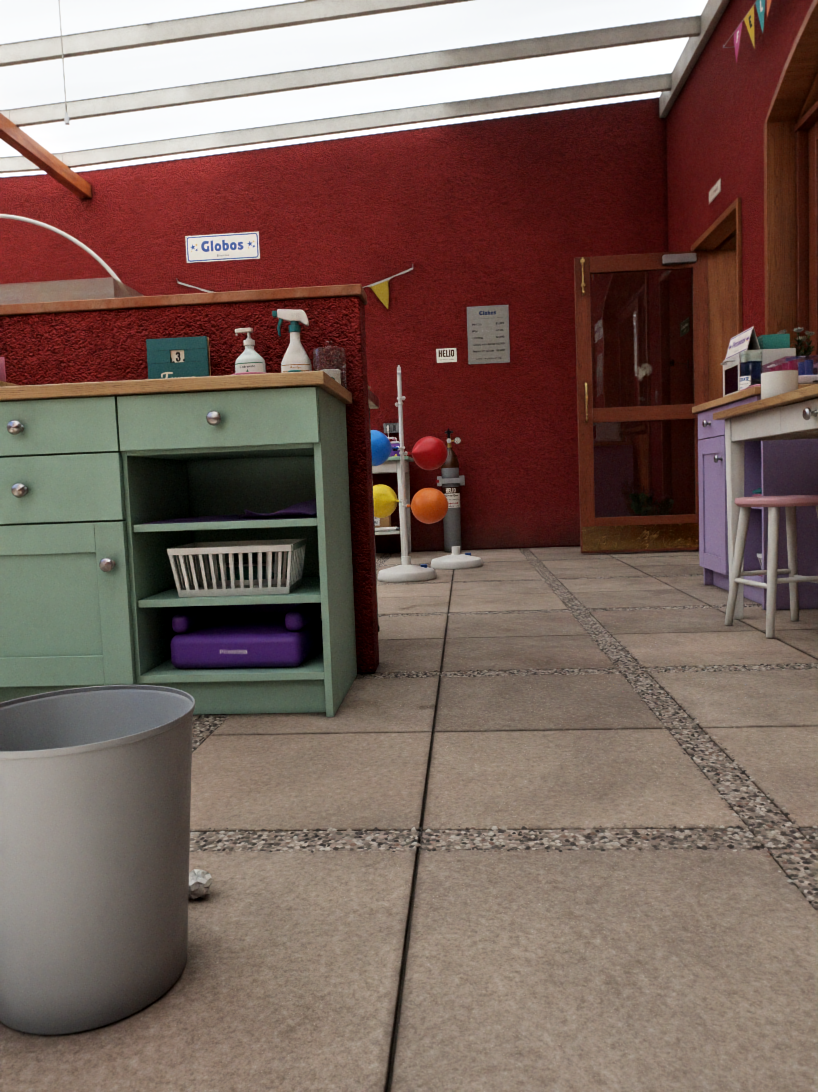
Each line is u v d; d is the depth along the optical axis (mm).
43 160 5800
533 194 6296
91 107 5411
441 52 5221
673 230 6076
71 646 1928
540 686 2116
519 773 1493
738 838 1193
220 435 1856
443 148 6320
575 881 1085
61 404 1878
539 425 6423
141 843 825
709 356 5586
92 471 1884
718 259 5535
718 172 4996
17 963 802
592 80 5819
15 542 1911
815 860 1119
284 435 1845
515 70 5574
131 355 2316
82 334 2321
